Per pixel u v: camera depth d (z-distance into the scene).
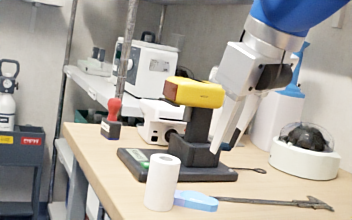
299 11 0.381
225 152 0.951
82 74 1.634
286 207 0.656
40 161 1.870
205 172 0.708
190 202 0.583
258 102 0.536
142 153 0.750
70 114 2.086
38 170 1.875
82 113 1.935
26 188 2.070
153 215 0.538
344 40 1.033
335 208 0.690
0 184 2.002
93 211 1.241
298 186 0.784
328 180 0.865
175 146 0.757
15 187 2.042
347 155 0.996
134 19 1.056
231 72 0.462
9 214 1.859
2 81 1.742
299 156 0.839
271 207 0.645
